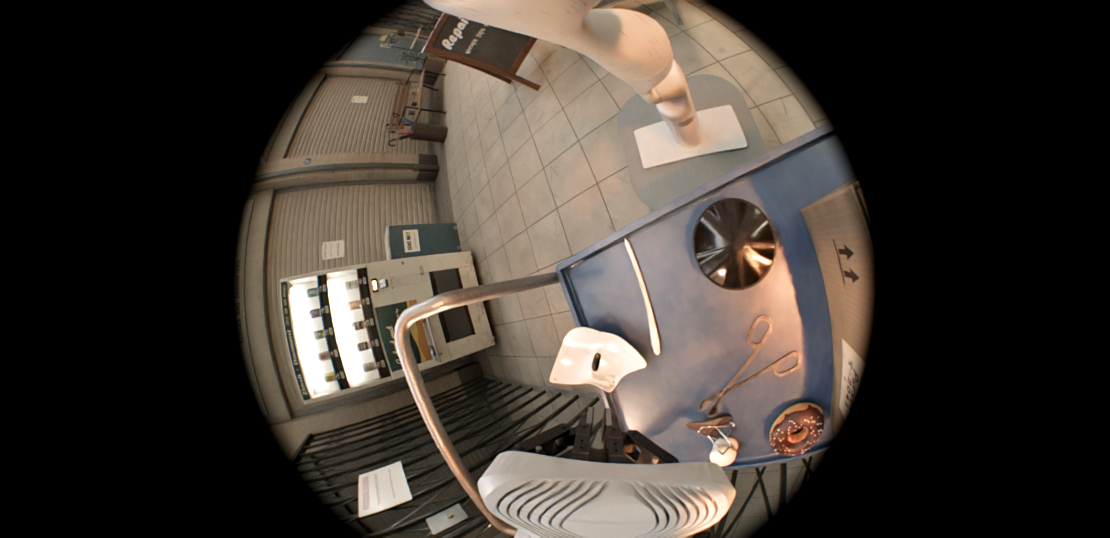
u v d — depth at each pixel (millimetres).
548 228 1337
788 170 147
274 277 972
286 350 970
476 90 1723
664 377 325
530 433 1022
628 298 356
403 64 2313
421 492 538
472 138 1841
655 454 122
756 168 176
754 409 212
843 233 70
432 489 576
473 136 1825
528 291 1562
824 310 136
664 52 116
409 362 265
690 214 264
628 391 378
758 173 181
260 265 794
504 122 1473
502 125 1495
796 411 142
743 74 396
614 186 995
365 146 1927
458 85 2030
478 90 1696
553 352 1489
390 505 403
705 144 452
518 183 1462
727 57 401
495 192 1666
